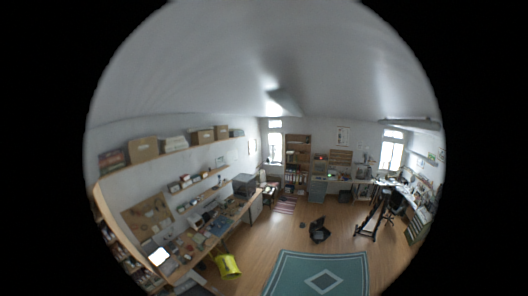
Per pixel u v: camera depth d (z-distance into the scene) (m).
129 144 0.613
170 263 0.707
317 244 1.841
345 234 1.890
